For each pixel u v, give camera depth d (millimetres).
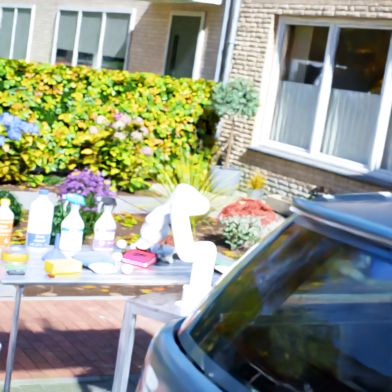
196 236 8281
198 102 11206
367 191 9260
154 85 10975
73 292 5966
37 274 3648
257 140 11228
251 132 11226
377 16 9263
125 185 10387
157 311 3656
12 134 9434
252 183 11144
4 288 5843
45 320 5304
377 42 12587
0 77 10117
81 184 7648
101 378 4507
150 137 11036
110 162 9933
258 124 11185
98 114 10732
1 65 10136
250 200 7931
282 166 10605
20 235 7356
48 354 4743
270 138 11301
